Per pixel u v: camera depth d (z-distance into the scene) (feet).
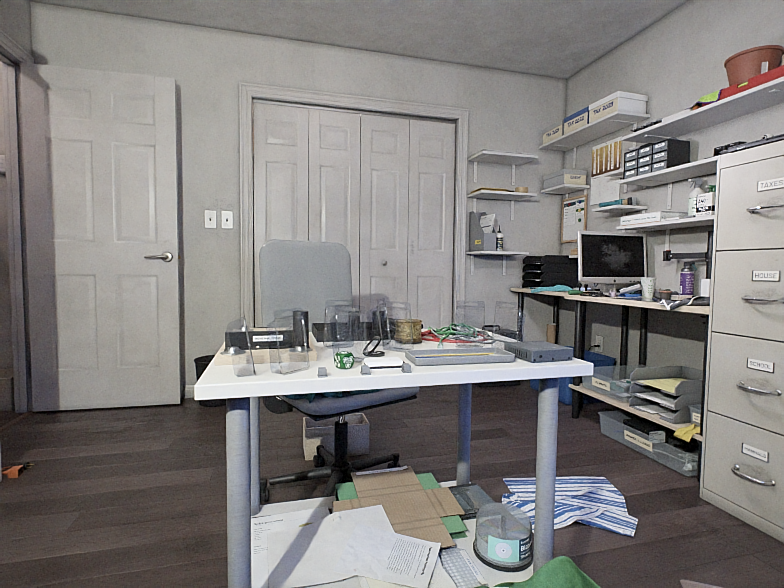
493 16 8.621
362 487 4.003
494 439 7.318
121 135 8.380
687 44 8.084
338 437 5.247
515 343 3.043
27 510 5.052
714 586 3.946
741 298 4.891
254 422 3.713
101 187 8.355
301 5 8.332
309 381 2.336
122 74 8.324
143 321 8.664
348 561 3.119
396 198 10.550
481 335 3.833
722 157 5.216
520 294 11.138
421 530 3.443
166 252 8.653
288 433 7.477
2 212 9.068
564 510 5.060
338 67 9.890
